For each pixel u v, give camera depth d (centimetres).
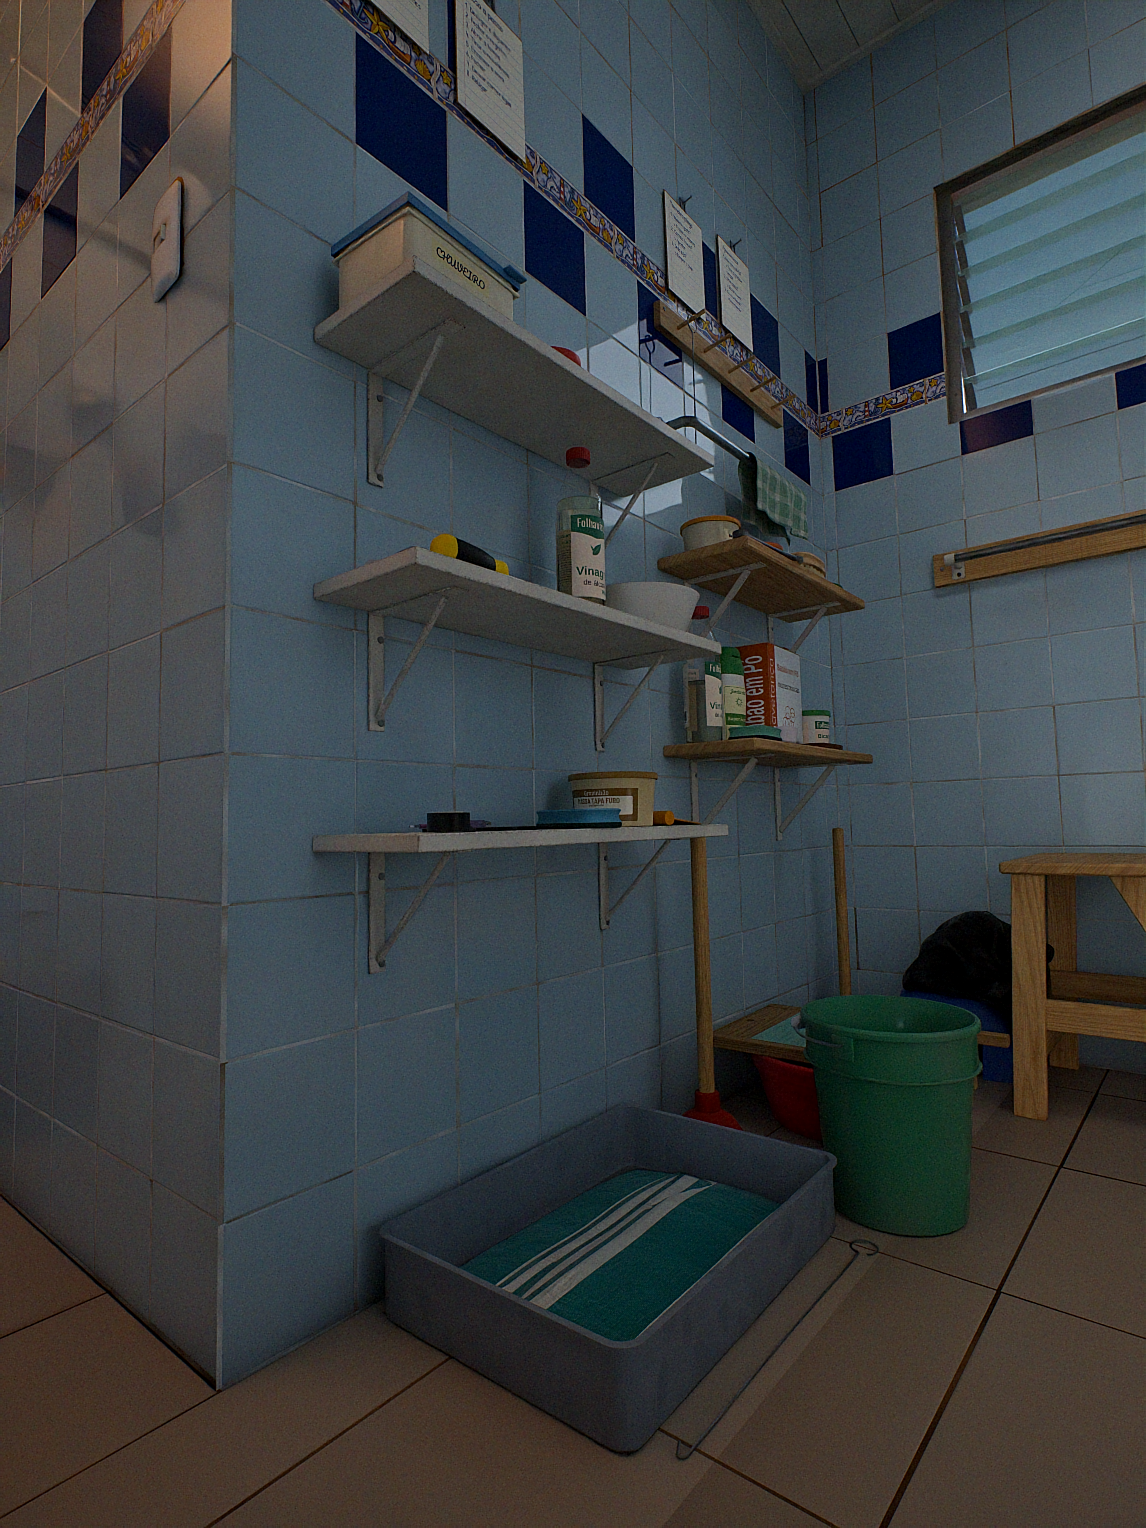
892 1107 100.3
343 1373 77.3
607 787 108.8
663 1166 118.8
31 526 123.3
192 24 93.8
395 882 95.1
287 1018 83.4
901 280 198.0
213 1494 63.6
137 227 101.7
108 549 103.0
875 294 202.1
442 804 101.6
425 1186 95.5
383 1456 67.1
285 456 87.6
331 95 95.7
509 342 92.1
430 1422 70.8
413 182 104.9
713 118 174.1
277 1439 69.2
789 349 198.1
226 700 80.7
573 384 101.3
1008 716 178.4
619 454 120.9
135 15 105.5
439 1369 77.6
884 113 202.7
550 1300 82.5
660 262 152.5
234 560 82.3
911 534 193.6
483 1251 95.8
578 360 100.6
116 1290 91.3
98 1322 86.3
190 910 84.0
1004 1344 79.5
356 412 95.4
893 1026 119.6
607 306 137.8
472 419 109.5
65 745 109.6
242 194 85.8
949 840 185.0
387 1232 86.3
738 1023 150.3
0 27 148.0
